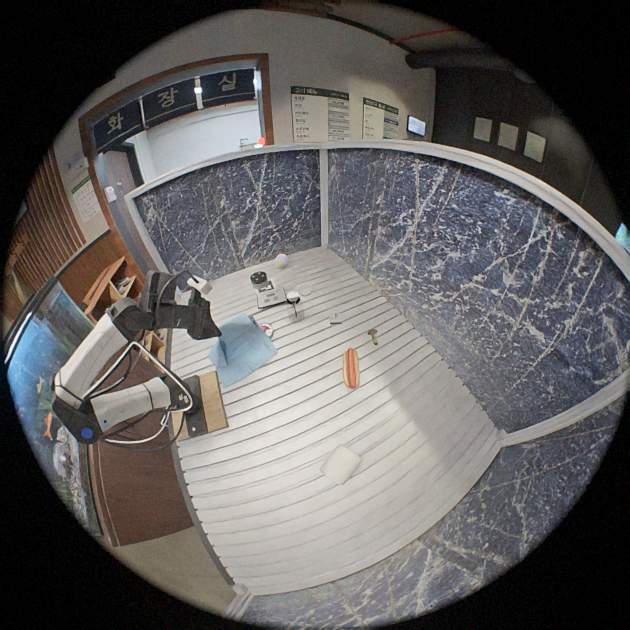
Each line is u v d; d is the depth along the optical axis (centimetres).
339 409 45.7
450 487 26.3
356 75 66.8
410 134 130.1
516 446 23.1
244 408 45.5
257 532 21.7
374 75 67.4
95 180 38.8
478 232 29.6
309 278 84.0
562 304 14.6
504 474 18.4
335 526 24.0
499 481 17.8
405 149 32.5
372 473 33.3
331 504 28.4
